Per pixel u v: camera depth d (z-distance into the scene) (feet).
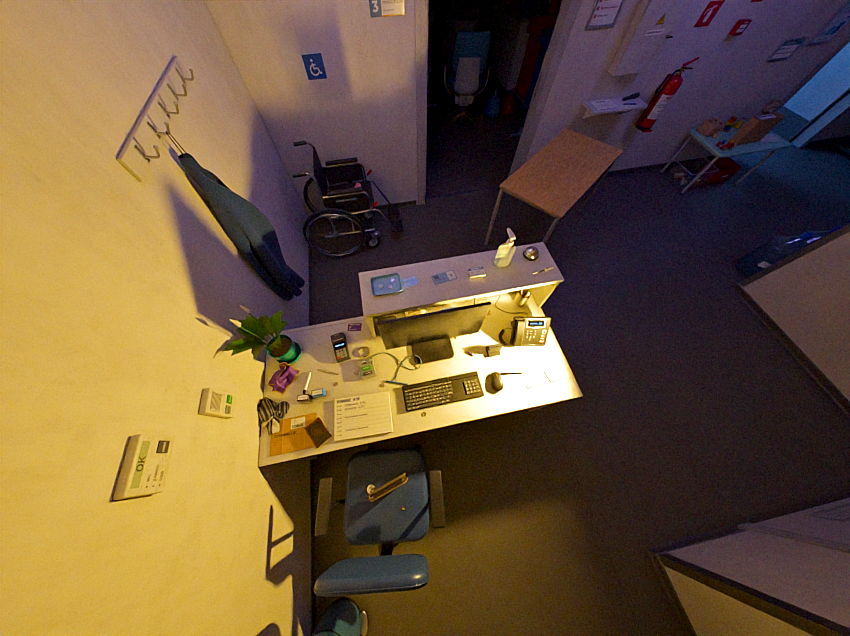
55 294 2.098
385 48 6.399
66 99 2.439
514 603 5.184
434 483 4.256
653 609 5.116
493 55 14.767
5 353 1.778
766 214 10.017
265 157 6.916
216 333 3.850
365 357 5.046
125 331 2.580
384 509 4.634
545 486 6.077
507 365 4.930
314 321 8.175
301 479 5.620
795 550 4.541
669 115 9.366
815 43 8.195
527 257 4.768
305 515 5.504
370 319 4.735
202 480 3.146
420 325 4.079
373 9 5.806
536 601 5.192
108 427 2.290
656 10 6.504
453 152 12.177
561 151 8.124
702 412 6.770
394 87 7.104
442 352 5.021
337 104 7.184
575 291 8.539
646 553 5.502
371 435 4.406
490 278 4.619
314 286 8.790
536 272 4.635
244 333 4.235
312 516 5.791
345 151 8.282
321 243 9.680
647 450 6.387
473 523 5.780
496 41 14.217
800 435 6.488
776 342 7.622
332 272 9.051
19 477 1.739
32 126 2.150
